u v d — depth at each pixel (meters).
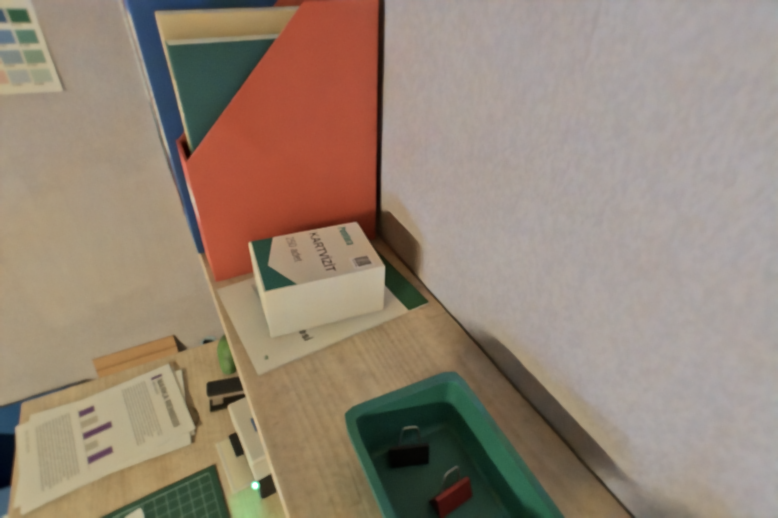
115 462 0.914
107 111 1.232
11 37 1.067
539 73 0.330
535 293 0.396
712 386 0.277
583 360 0.366
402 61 0.489
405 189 0.559
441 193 0.488
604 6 0.274
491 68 0.372
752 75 0.219
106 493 0.874
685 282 0.274
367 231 0.641
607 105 0.289
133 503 0.858
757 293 0.242
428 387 0.391
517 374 0.452
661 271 0.286
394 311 0.533
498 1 0.347
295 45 0.462
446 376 0.401
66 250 1.374
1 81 1.096
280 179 0.534
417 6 0.439
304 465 0.385
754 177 0.229
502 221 0.410
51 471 0.897
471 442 0.392
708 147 0.244
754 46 0.216
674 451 0.313
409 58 0.475
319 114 0.514
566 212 0.341
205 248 0.583
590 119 0.302
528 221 0.380
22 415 1.000
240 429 0.839
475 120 0.407
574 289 0.354
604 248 0.319
